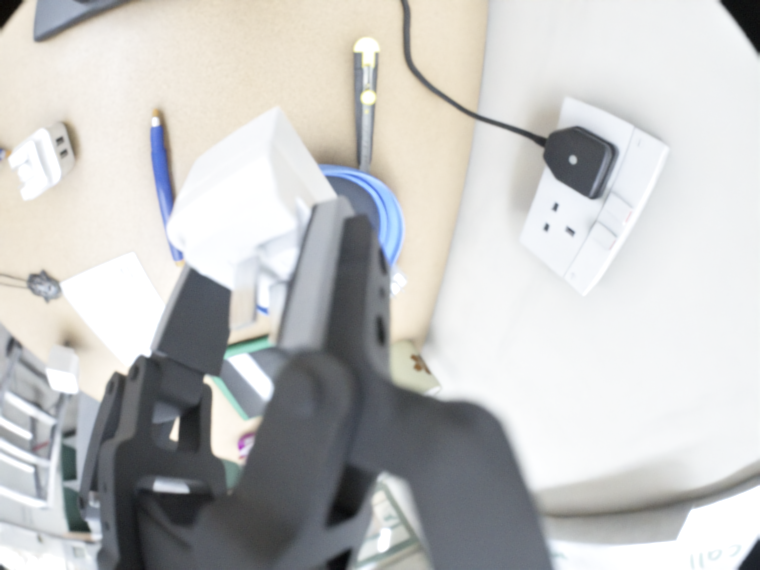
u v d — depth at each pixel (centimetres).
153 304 21.6
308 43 13.4
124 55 7.2
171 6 6.5
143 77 9.3
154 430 6.1
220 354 7.0
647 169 9.7
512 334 33.1
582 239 17.0
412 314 48.2
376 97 18.9
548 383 28.7
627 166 11.0
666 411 13.0
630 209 11.7
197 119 13.8
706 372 9.0
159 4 5.9
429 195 30.0
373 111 18.9
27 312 11.7
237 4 8.9
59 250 12.2
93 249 14.6
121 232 15.6
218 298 7.3
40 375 66.2
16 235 8.0
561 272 20.1
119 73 7.9
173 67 10.1
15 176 5.7
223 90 13.3
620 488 17.7
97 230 14.0
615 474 18.8
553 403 28.5
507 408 38.6
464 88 21.1
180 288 6.1
